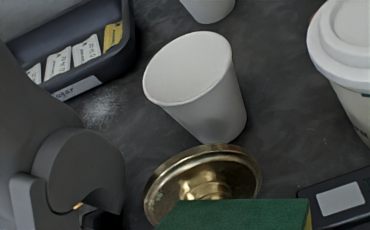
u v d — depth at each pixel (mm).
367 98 268
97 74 500
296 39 431
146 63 508
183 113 349
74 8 569
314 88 388
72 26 583
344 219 299
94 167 260
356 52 250
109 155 273
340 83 262
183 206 277
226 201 273
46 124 230
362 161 331
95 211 396
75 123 253
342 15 276
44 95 233
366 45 255
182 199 309
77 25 583
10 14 664
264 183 354
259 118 394
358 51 250
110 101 495
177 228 251
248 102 410
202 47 384
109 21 581
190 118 355
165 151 418
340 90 281
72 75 487
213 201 276
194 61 395
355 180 311
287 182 346
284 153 363
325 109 371
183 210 271
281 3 471
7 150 206
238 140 390
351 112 298
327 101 375
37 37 590
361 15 270
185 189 303
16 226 225
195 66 398
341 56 258
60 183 232
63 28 584
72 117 250
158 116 449
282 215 243
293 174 348
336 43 260
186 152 293
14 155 211
